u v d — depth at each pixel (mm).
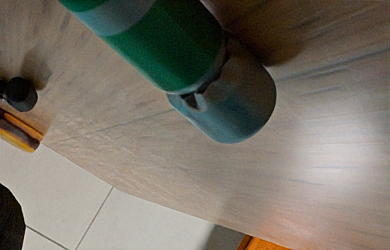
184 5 91
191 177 317
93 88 233
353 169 142
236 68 101
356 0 75
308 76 105
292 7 85
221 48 98
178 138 232
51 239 965
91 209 969
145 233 986
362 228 198
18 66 291
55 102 342
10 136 666
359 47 85
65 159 955
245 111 106
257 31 99
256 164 197
